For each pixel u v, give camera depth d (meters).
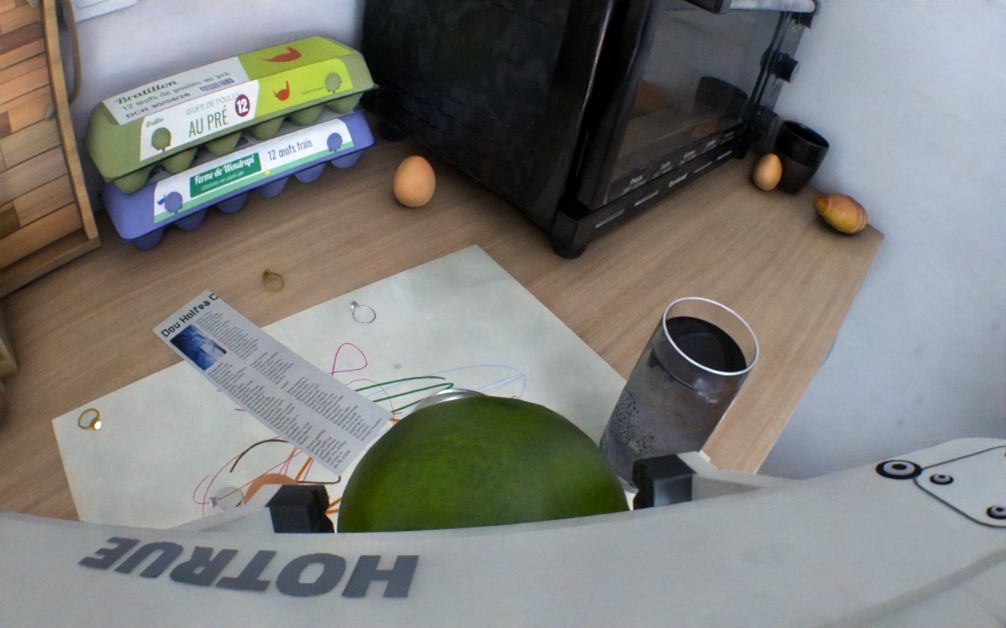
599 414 0.459
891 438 0.927
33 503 0.298
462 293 0.529
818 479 0.082
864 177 0.793
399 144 0.701
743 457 0.451
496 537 0.075
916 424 0.879
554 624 0.054
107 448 0.347
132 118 0.407
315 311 0.482
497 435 0.118
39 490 0.306
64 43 0.391
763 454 0.456
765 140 0.887
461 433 0.119
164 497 0.335
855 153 0.787
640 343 0.525
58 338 0.400
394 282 0.524
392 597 0.061
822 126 0.807
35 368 0.373
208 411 0.391
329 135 0.582
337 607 0.058
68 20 0.353
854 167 0.798
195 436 0.374
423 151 0.697
